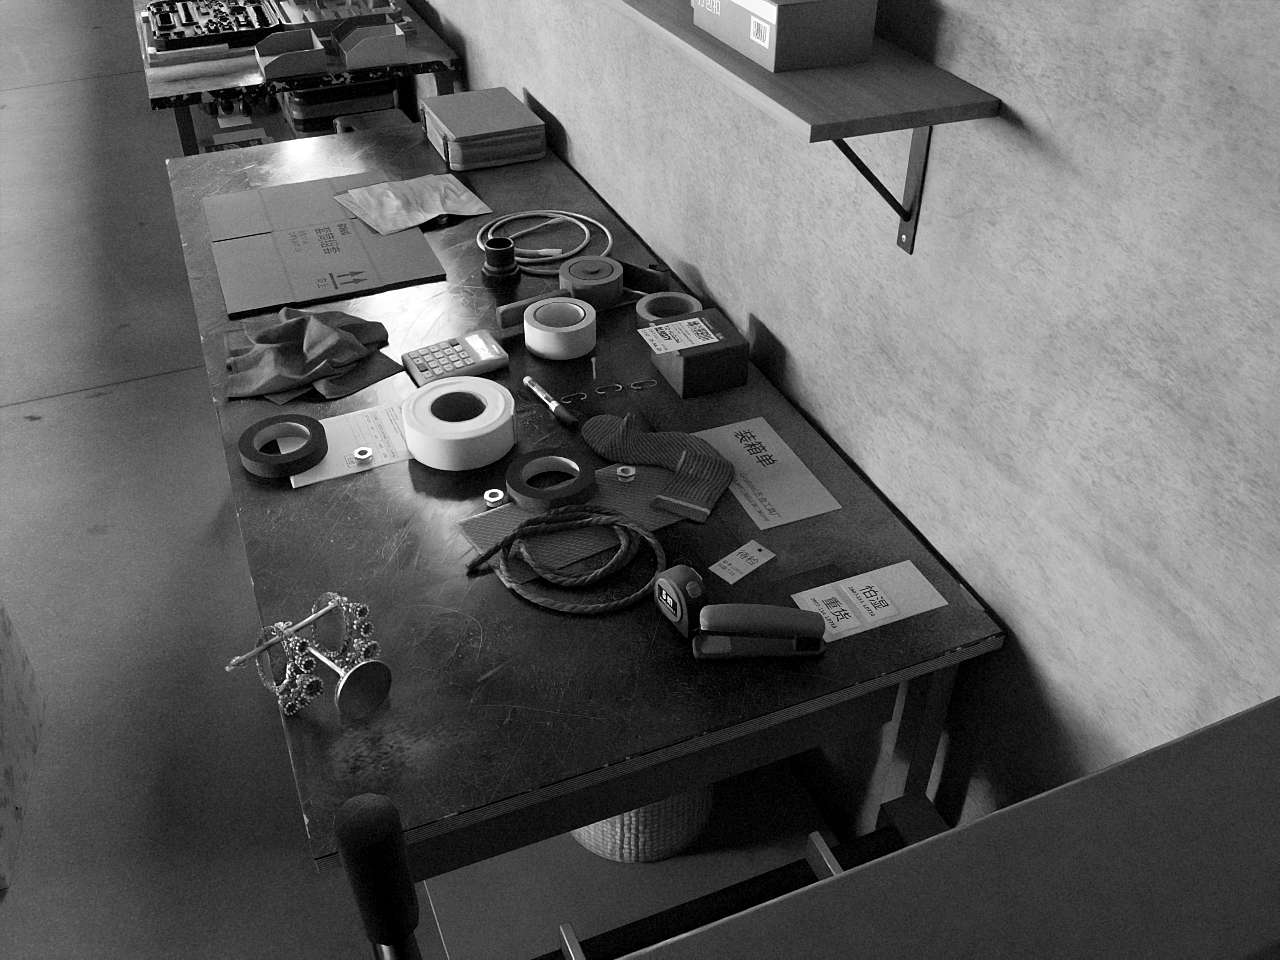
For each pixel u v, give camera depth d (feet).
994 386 4.113
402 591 4.500
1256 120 2.827
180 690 7.545
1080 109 3.390
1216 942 1.401
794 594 4.496
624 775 4.296
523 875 5.867
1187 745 1.654
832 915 1.436
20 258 12.644
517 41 8.494
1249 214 2.917
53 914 6.201
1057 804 1.572
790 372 5.603
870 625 4.361
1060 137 3.499
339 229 7.075
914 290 4.444
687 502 4.922
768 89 3.749
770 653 4.211
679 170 6.277
